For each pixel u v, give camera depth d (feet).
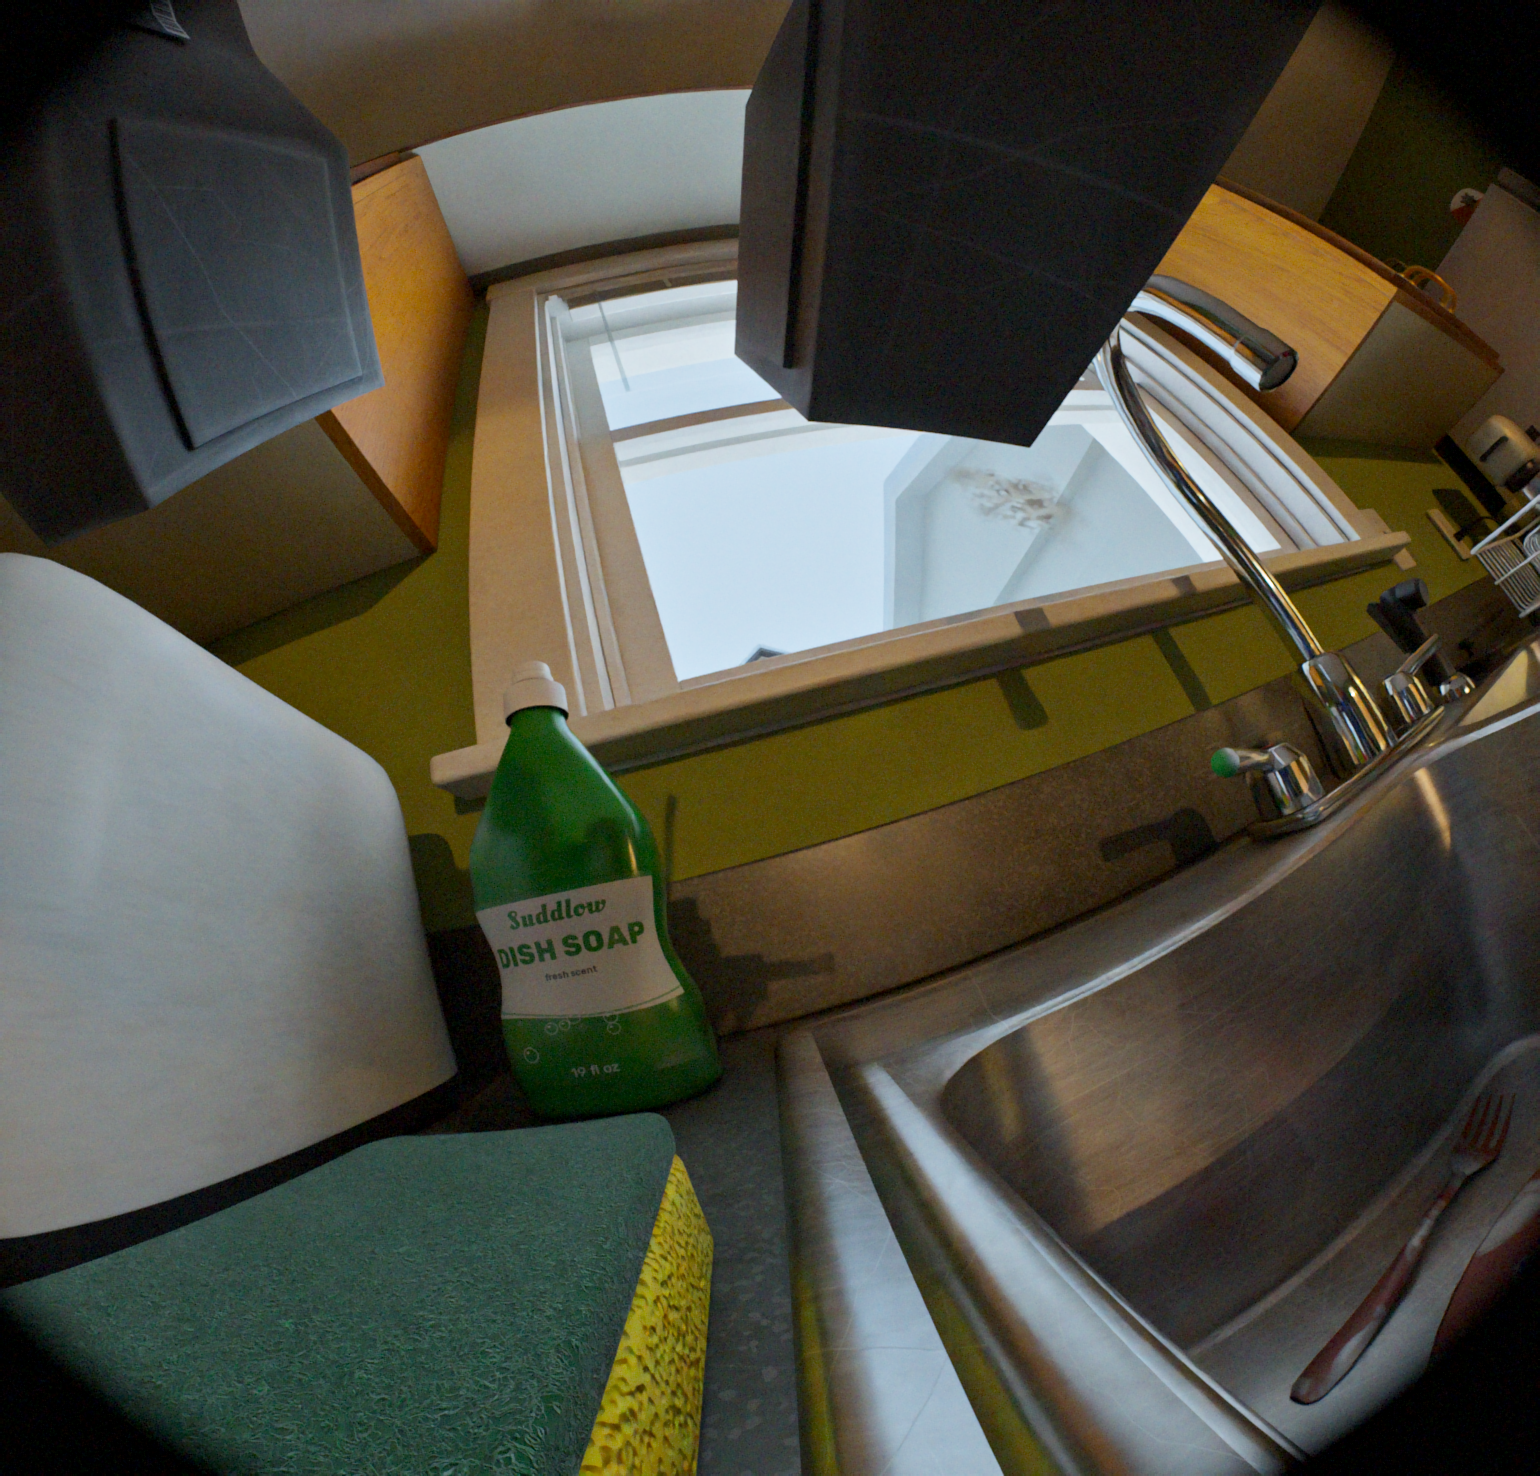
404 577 1.398
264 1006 0.351
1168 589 1.103
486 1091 0.696
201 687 0.402
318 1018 0.416
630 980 0.581
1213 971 0.466
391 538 1.317
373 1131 0.401
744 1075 0.589
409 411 1.339
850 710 1.174
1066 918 0.897
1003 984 0.630
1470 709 0.580
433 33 1.138
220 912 0.346
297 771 0.540
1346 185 1.892
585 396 2.301
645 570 1.614
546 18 1.281
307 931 0.460
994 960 0.825
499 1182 0.176
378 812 0.714
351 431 0.982
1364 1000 0.399
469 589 1.291
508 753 0.725
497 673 1.178
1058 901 0.912
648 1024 0.554
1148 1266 0.298
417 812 1.102
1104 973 0.499
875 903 0.934
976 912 0.915
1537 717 0.311
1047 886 0.925
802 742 1.142
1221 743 1.022
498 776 0.715
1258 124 1.703
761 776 1.114
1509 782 0.367
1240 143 2.012
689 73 1.926
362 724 1.201
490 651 1.204
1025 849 0.958
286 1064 0.340
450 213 1.801
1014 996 0.558
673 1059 0.540
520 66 1.594
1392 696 0.760
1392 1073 0.333
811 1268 0.170
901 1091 0.391
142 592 1.040
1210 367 1.853
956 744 1.126
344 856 0.585
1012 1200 0.187
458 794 1.047
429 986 0.684
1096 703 1.152
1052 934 0.846
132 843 0.271
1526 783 0.333
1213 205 1.297
